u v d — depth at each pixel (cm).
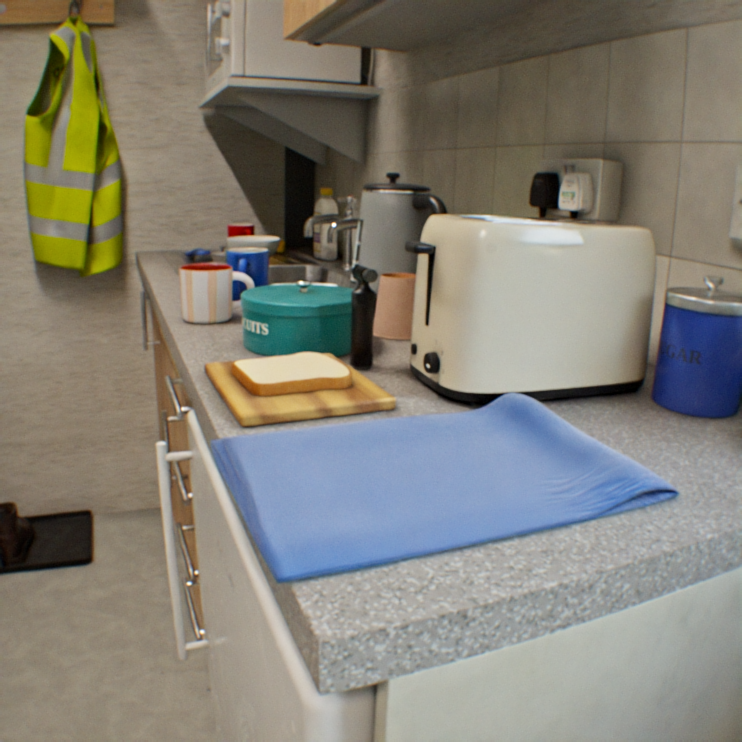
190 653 157.3
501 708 39.6
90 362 208.9
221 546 64.3
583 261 67.4
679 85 77.4
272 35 154.2
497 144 117.9
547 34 102.0
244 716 63.7
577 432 57.4
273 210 218.2
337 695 37.6
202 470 73.3
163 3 186.6
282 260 190.2
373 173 172.7
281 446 55.4
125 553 200.1
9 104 178.3
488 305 65.9
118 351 211.5
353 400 65.6
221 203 211.2
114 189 190.1
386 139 163.2
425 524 43.7
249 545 53.5
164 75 193.2
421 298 74.3
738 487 50.7
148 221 204.0
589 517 45.8
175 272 159.6
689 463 55.5
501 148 116.9
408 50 147.9
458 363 68.1
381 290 97.4
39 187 179.2
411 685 35.9
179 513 168.3
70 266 188.8
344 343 86.8
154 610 173.3
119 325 209.4
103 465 219.5
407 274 100.6
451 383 69.1
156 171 200.7
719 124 72.6
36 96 173.2
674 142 79.7
